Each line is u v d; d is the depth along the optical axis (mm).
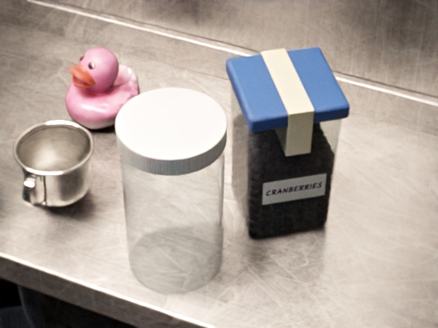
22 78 1096
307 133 832
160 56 1113
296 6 1012
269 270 889
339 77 1035
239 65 862
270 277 883
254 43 1064
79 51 1134
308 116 819
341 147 1013
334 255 903
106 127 1025
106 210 943
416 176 982
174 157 758
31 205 887
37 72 1104
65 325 1535
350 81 1030
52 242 912
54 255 900
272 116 813
